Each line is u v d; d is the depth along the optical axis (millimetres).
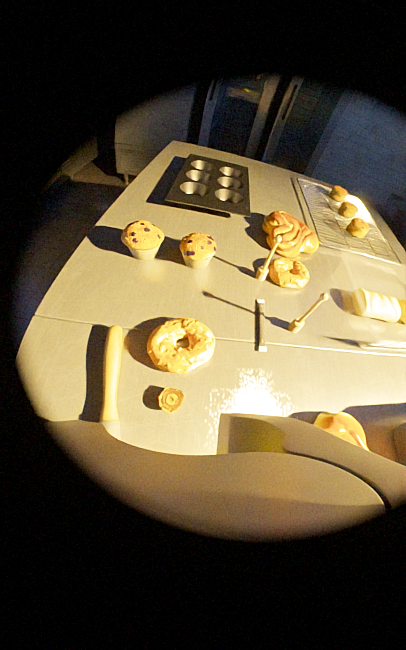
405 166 2471
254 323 375
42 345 249
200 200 495
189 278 390
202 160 640
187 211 507
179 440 243
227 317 365
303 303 439
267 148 1732
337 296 485
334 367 370
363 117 2019
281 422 88
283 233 515
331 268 542
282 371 337
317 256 555
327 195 804
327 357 378
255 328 369
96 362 263
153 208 479
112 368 248
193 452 240
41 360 239
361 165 2499
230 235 500
